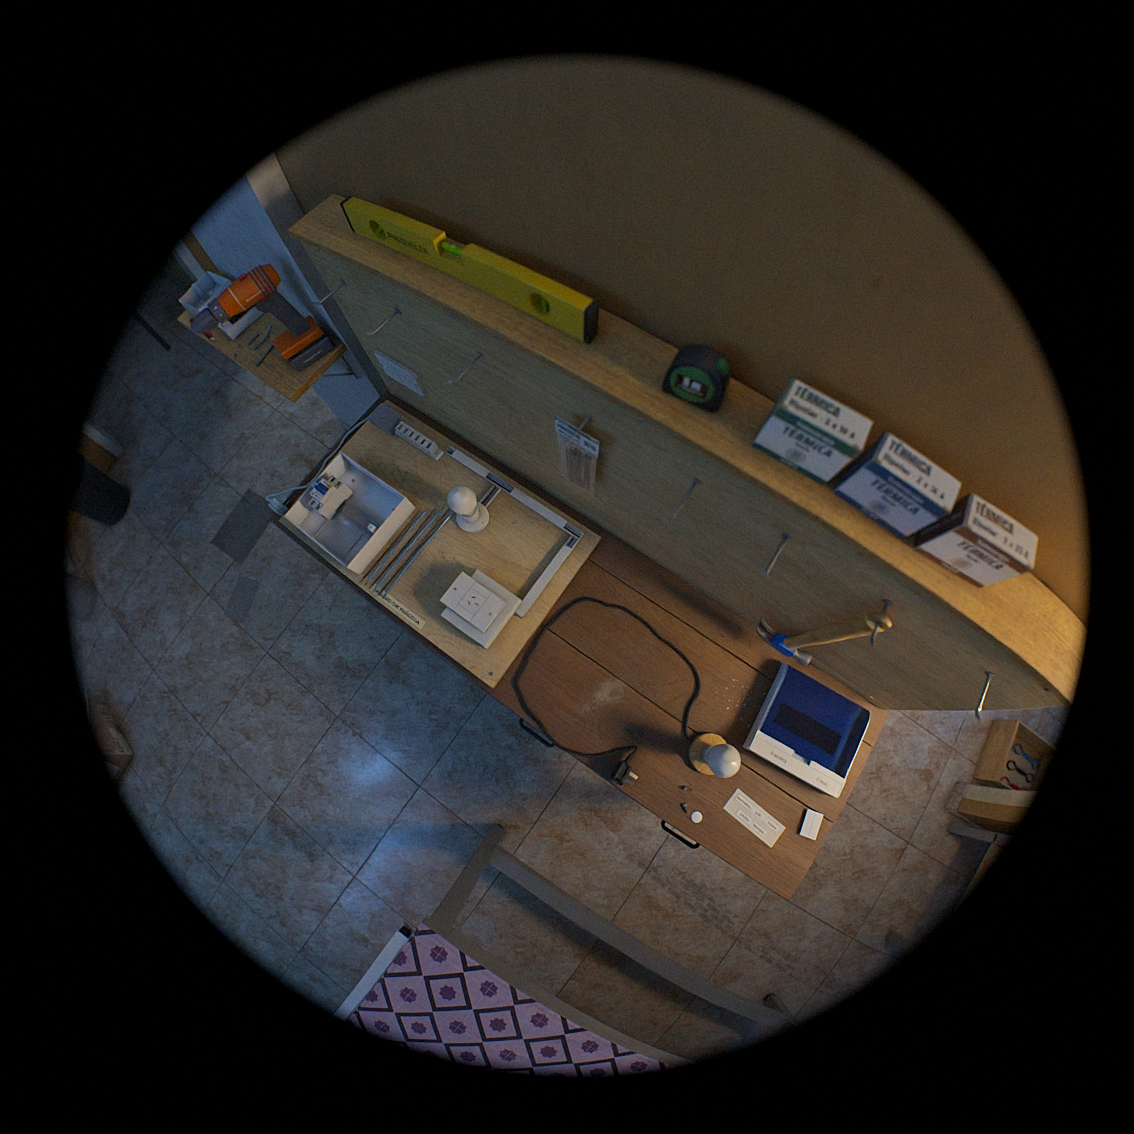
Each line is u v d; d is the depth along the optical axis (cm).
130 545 190.5
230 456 202.9
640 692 89.4
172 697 170.7
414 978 76.7
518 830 158.2
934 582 46.6
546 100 36.1
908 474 41.4
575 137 38.5
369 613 181.1
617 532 95.8
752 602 83.4
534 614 92.1
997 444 38.5
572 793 161.8
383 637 178.3
